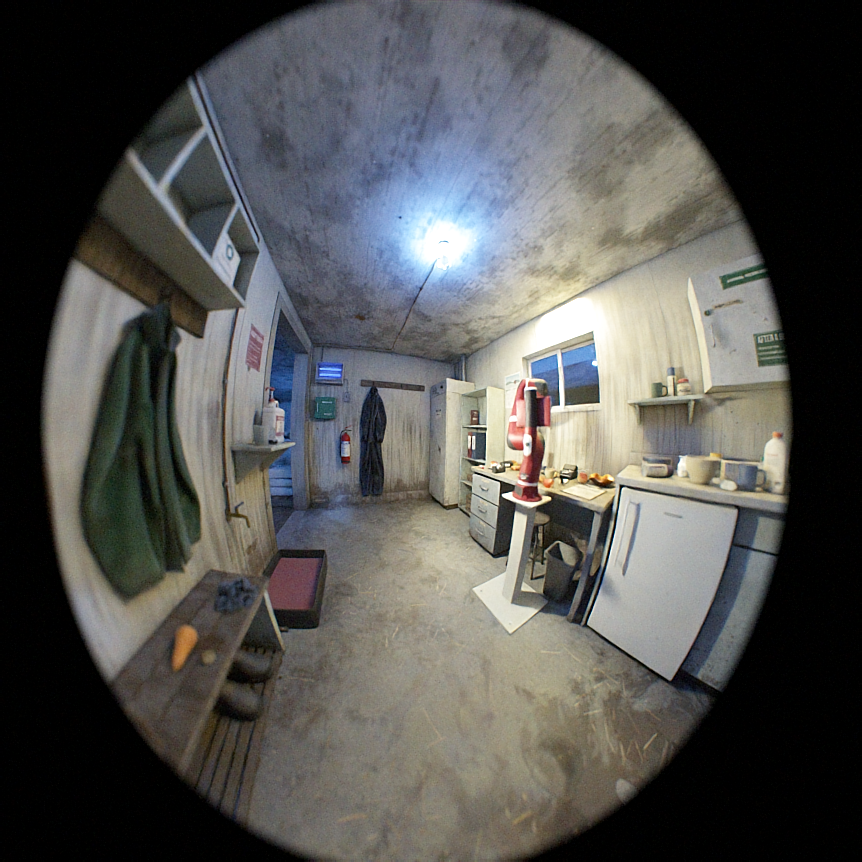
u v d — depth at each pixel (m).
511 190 0.541
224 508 0.642
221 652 0.207
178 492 0.345
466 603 1.014
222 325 0.574
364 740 0.277
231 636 0.267
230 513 0.665
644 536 0.420
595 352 1.066
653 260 0.433
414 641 0.755
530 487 0.928
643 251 0.446
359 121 0.287
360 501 2.787
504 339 2.102
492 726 0.311
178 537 0.280
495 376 2.310
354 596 1.043
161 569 0.196
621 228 0.429
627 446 0.818
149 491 0.205
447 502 2.624
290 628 0.675
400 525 2.163
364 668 0.577
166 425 0.278
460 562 1.466
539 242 0.790
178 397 0.365
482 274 1.202
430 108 0.257
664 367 0.533
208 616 0.274
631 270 0.607
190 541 0.366
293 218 0.655
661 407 0.576
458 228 0.840
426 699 0.455
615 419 0.912
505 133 0.299
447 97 0.213
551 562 0.929
